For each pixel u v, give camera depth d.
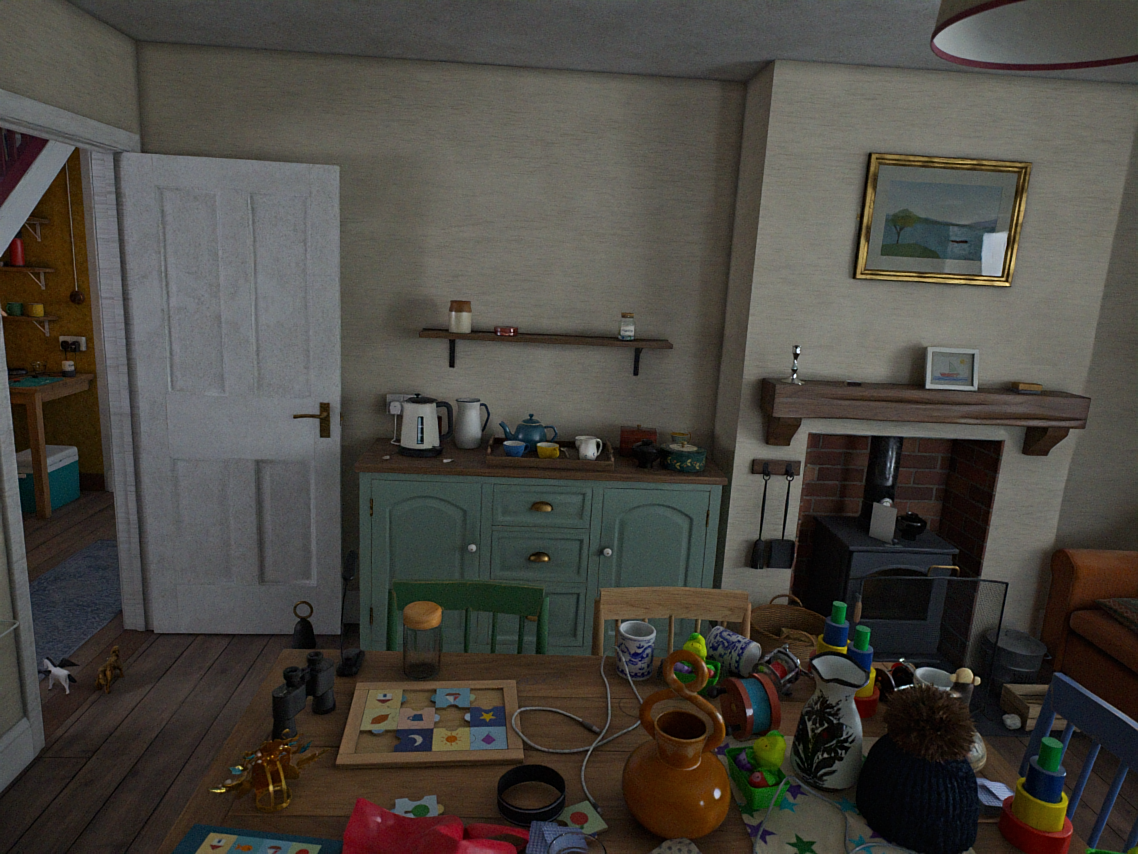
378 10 2.409
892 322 2.944
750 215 2.946
